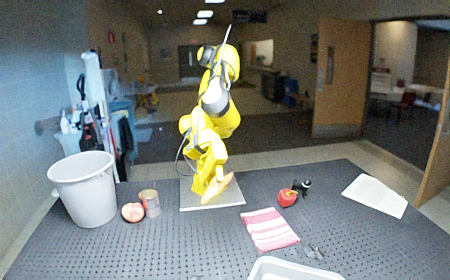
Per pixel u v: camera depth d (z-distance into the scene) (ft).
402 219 2.900
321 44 12.564
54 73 10.108
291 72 23.590
